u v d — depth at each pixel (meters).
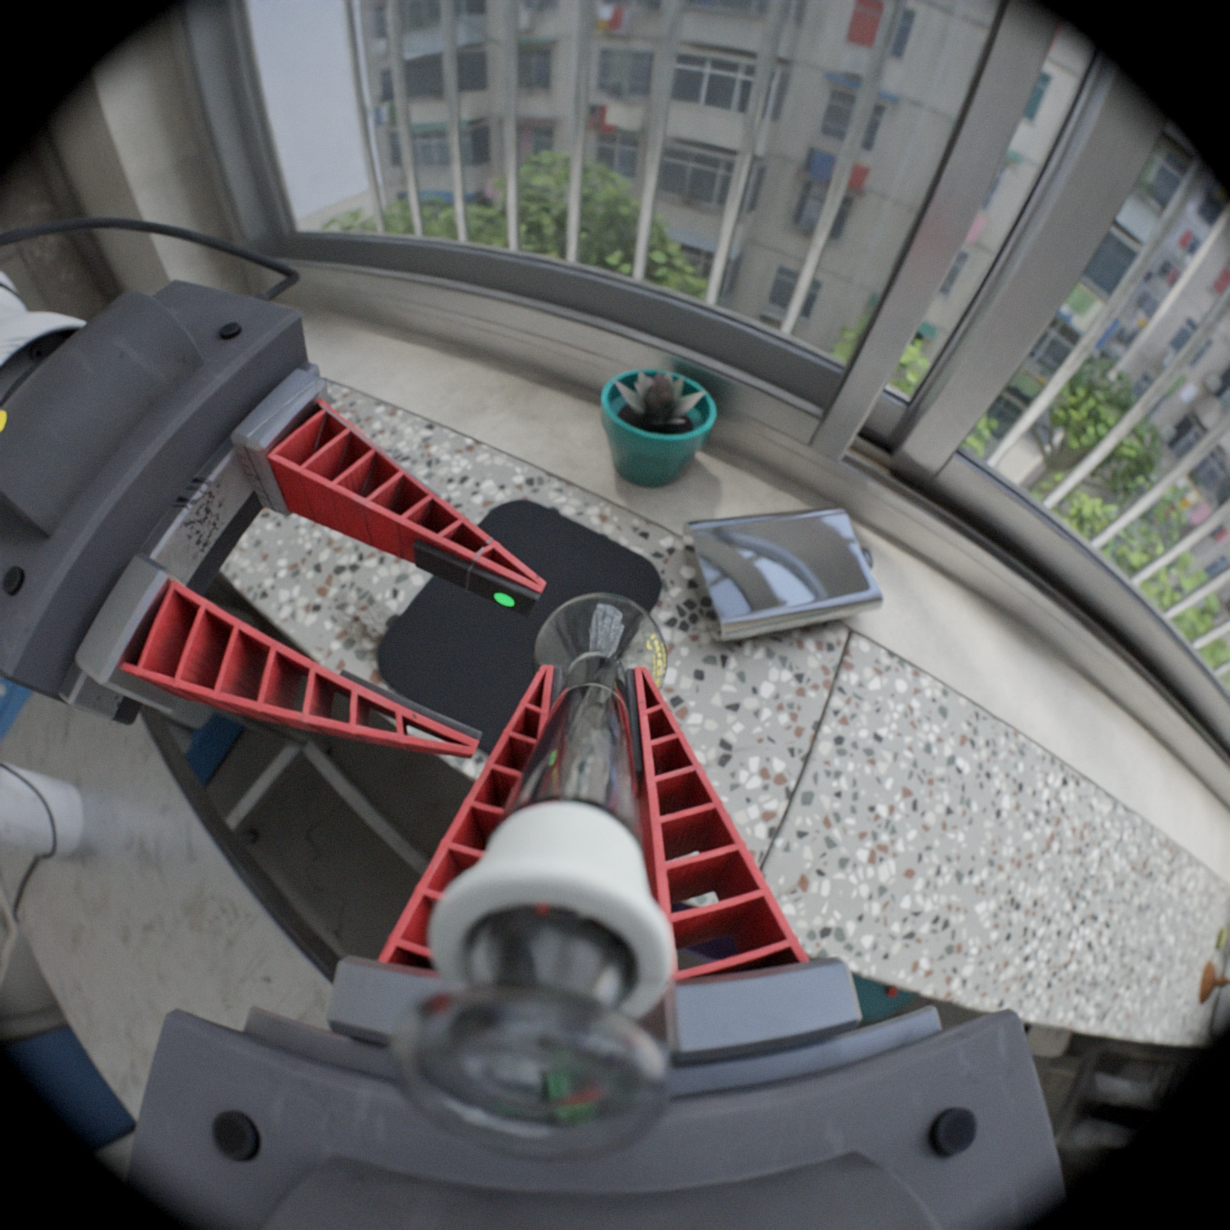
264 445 0.087
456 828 0.075
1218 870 0.201
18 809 0.205
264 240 0.408
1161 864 0.219
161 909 0.276
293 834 0.998
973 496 0.312
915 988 0.198
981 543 0.321
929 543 0.339
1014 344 0.207
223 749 1.033
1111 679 0.294
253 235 0.441
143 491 0.068
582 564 0.318
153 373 0.065
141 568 0.067
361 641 0.283
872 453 0.356
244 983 0.264
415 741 0.084
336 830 1.022
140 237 0.326
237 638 0.076
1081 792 0.259
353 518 0.102
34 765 0.300
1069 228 0.128
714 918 0.066
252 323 0.085
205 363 0.077
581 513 0.342
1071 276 0.148
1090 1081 0.340
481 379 0.413
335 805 1.052
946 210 0.152
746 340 0.296
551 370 0.412
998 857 0.238
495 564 0.104
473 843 0.082
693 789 0.091
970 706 0.292
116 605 0.062
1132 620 0.269
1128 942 0.188
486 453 0.365
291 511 0.110
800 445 0.343
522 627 0.294
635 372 0.329
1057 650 0.321
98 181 0.239
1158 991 0.153
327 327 0.463
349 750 1.124
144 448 0.066
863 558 0.313
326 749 1.086
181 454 0.076
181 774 0.363
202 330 0.080
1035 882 0.227
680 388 0.313
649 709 0.104
